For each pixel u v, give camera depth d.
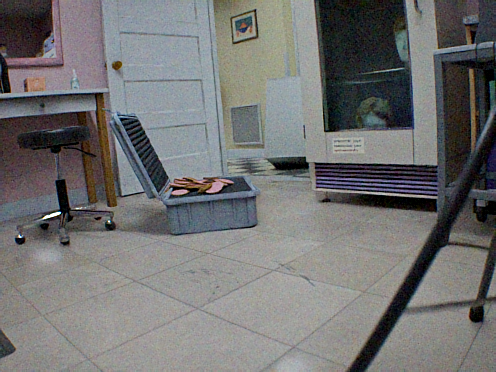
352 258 1.222
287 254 1.319
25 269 1.347
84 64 2.615
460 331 0.735
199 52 3.134
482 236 1.276
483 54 1.001
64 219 1.701
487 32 1.026
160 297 1.056
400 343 0.730
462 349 0.674
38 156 2.433
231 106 4.939
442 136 1.156
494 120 0.384
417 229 1.443
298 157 3.348
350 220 1.664
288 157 3.363
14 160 2.317
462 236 1.303
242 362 0.728
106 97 2.764
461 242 1.246
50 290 1.141
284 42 4.229
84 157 2.582
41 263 1.408
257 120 4.716
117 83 2.680
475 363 0.625
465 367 0.620
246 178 2.032
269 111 3.486
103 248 1.556
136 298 1.058
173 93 3.010
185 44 3.043
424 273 0.401
